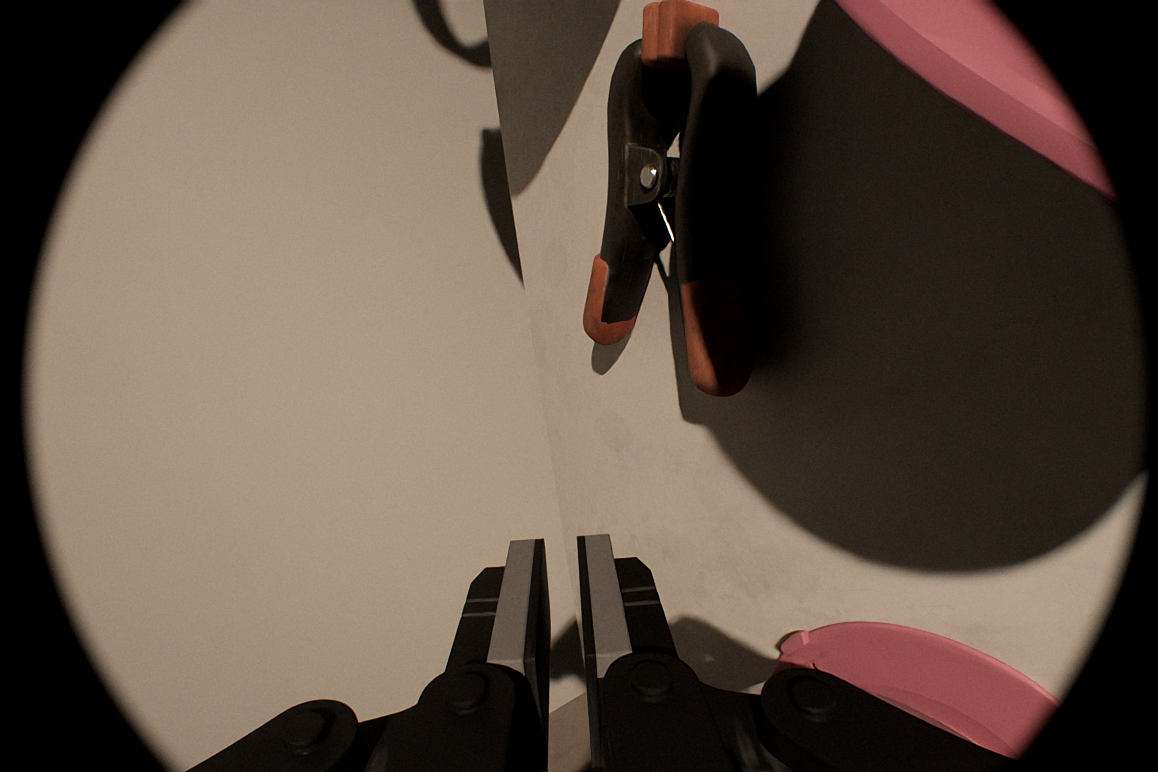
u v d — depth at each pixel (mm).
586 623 72
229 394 283
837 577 143
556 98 203
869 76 103
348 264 313
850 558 138
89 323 237
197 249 264
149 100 236
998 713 104
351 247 313
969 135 90
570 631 450
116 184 235
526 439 402
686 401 181
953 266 100
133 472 258
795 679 57
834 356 129
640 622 78
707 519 187
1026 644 100
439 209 342
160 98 239
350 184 308
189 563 279
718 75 117
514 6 212
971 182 92
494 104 354
